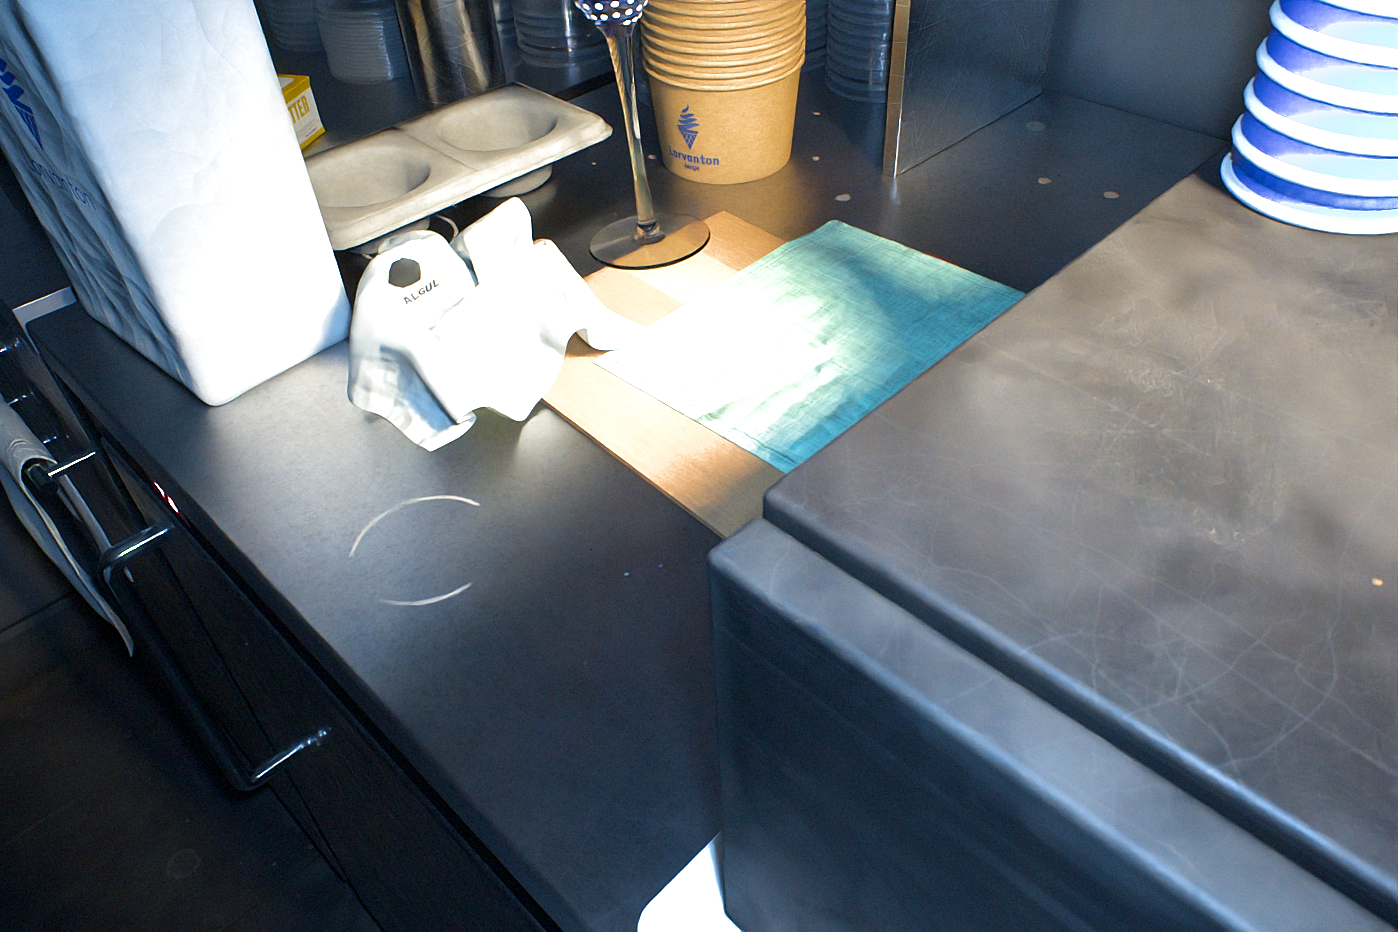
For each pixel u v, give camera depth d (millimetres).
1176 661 192
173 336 540
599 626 444
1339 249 295
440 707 417
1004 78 782
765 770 255
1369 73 274
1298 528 215
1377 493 222
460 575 470
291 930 1249
